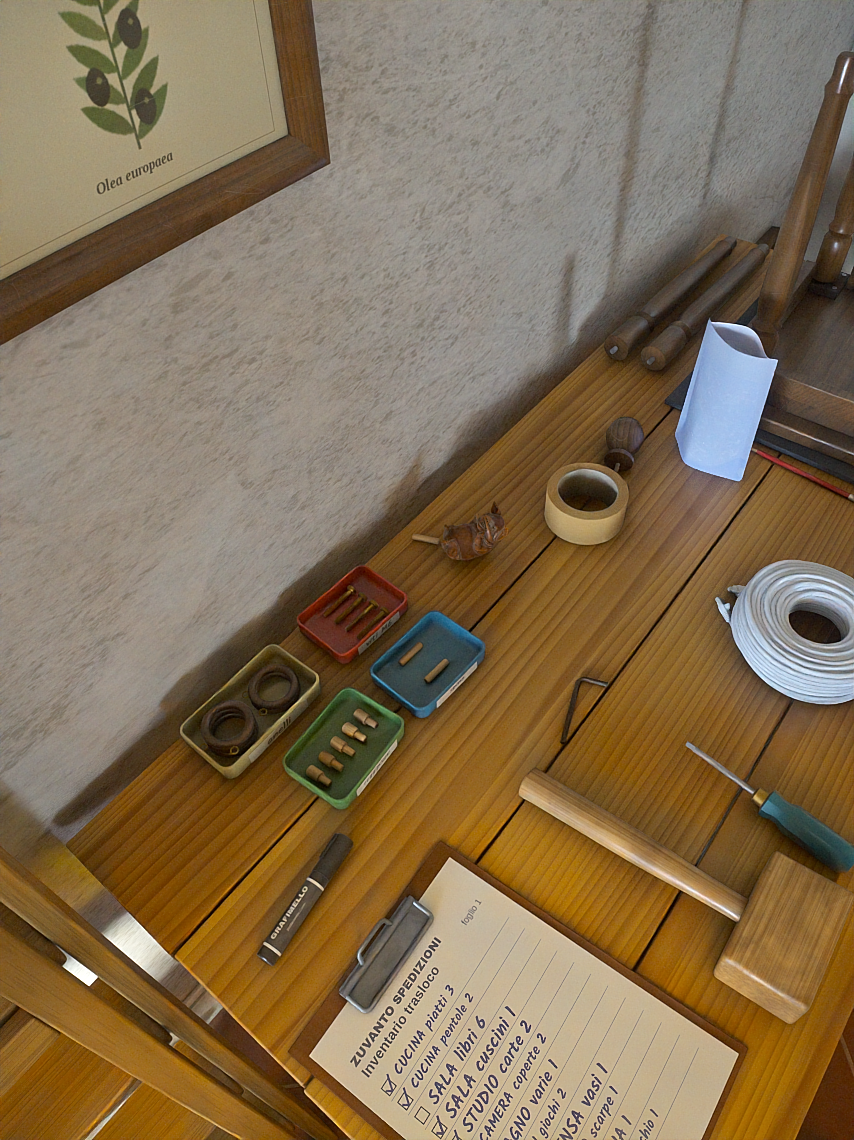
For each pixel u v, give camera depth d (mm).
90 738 813
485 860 774
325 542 993
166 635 834
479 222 932
